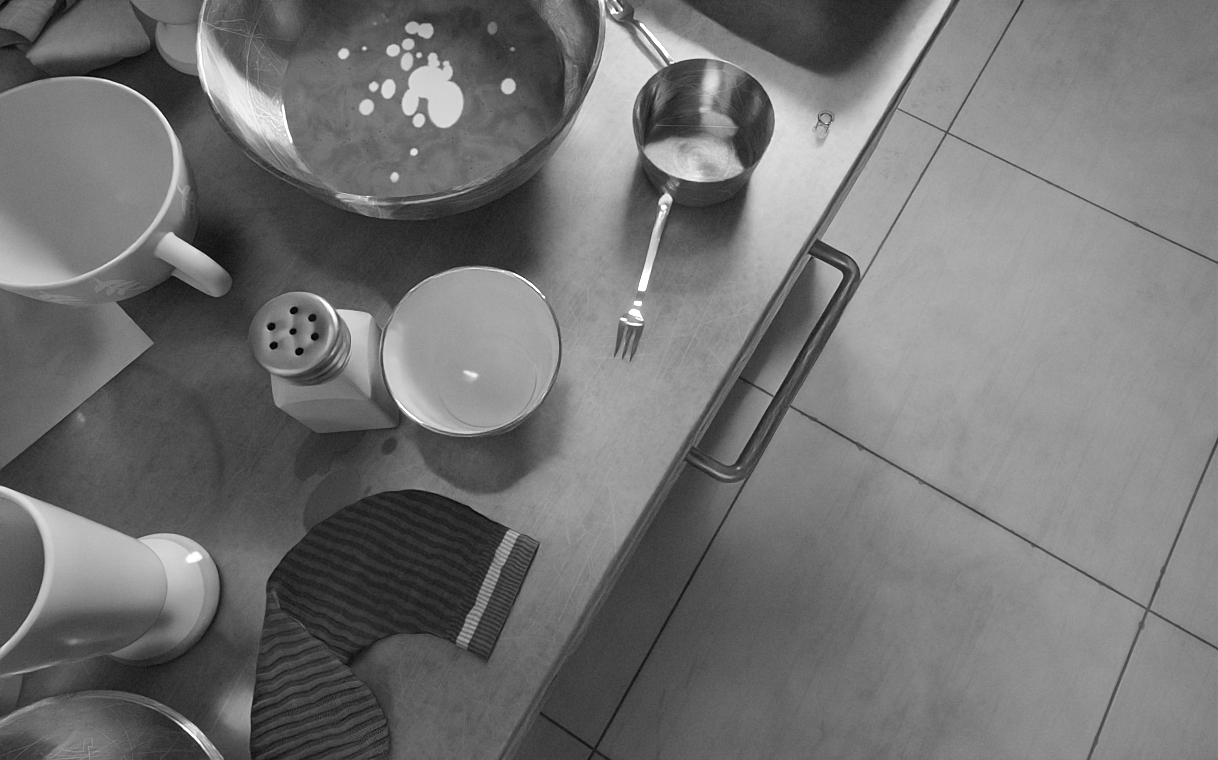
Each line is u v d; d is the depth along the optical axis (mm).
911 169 1502
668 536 1304
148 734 395
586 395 461
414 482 447
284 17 489
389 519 436
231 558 435
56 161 467
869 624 1263
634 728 1221
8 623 359
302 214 496
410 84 487
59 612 305
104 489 447
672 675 1243
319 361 367
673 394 461
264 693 398
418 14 503
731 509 1317
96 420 458
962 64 1570
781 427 1357
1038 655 1249
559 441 453
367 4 506
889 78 523
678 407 459
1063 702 1229
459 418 446
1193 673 1242
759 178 502
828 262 605
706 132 511
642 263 486
